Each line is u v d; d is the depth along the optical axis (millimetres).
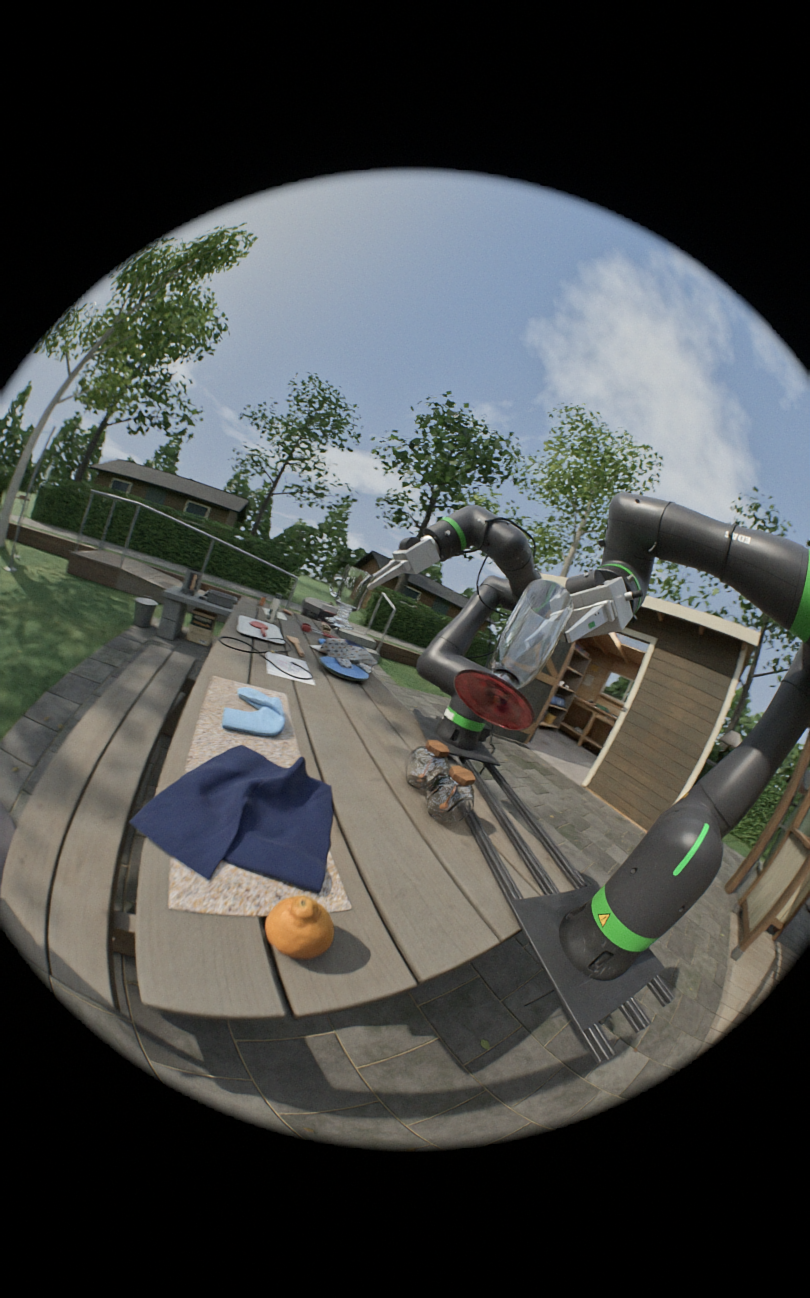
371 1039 342
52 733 641
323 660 1209
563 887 412
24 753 422
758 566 181
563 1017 425
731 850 2052
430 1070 237
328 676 1112
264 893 242
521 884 405
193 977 102
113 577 2540
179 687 1010
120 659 1518
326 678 1110
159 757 1063
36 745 512
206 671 681
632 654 4890
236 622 1242
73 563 2084
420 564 681
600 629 327
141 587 2822
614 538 409
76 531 3111
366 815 470
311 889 272
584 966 198
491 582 1094
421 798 589
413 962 221
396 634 7880
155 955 97
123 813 399
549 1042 312
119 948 215
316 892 277
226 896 211
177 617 2254
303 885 271
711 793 277
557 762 3772
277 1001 122
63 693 868
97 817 334
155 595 2967
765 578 174
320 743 638
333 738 686
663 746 2442
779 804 1029
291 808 398
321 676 1078
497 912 330
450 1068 245
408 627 7940
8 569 964
